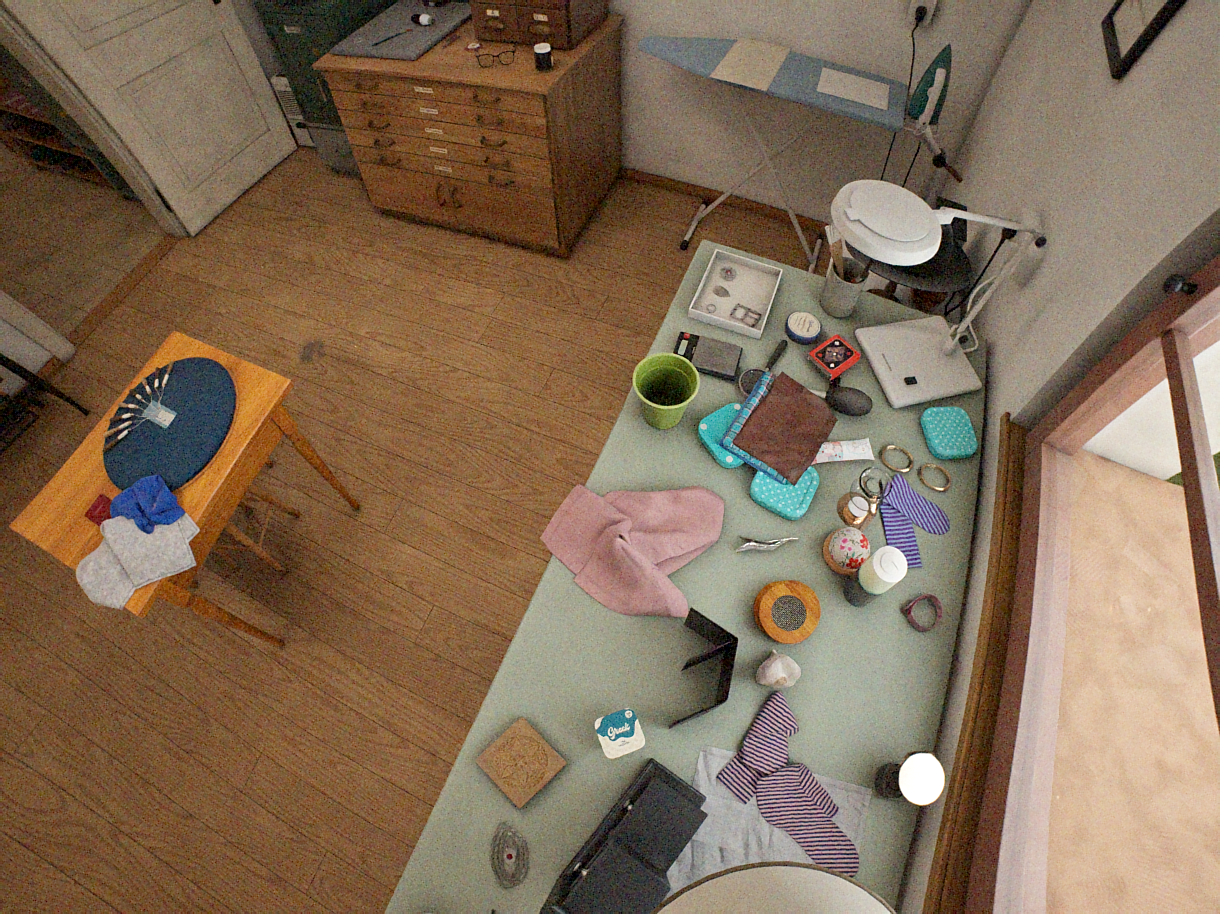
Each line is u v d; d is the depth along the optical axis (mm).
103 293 2666
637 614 969
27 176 3246
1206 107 674
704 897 324
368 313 2495
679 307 1290
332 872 1474
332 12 2109
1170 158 707
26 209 3068
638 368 1076
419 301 2517
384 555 1967
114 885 1444
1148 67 832
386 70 1973
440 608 1880
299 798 1574
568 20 1883
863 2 1771
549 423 2208
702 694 910
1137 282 707
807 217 2667
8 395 2184
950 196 2053
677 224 2722
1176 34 793
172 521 1251
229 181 2878
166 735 1646
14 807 1544
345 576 1930
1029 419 1013
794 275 1337
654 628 964
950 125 1996
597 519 1028
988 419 1158
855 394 1112
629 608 969
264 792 1577
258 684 1742
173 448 1318
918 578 990
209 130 2631
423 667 1787
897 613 961
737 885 325
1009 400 1071
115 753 1614
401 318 2473
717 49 1983
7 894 1445
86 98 2171
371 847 1514
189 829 1514
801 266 2588
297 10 2133
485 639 1832
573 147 2245
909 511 1048
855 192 830
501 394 2273
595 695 913
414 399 2270
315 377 2336
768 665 881
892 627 950
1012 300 1185
